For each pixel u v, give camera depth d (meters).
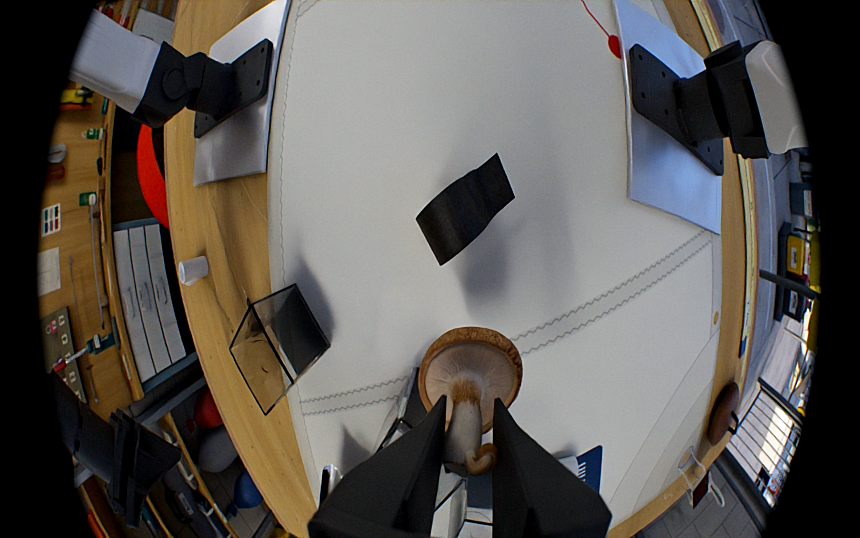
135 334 0.542
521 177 0.213
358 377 0.271
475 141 0.215
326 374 0.278
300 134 0.239
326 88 0.227
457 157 0.220
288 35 0.222
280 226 0.259
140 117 0.111
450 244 0.184
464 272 0.235
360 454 0.291
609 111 0.186
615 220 0.202
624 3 0.147
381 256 0.245
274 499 0.367
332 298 0.261
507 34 0.192
